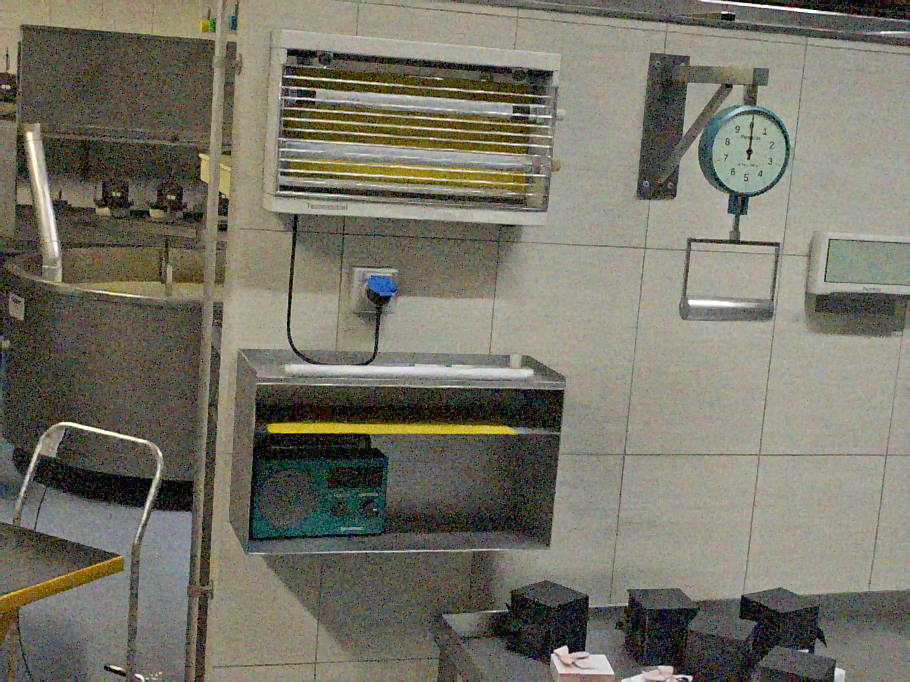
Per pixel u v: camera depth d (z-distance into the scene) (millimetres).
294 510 2585
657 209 2819
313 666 2789
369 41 2498
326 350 2682
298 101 2515
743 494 2987
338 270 2663
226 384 2659
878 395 3035
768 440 2981
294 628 2764
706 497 2964
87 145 8658
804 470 3018
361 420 2595
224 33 2571
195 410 6039
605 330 2834
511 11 2667
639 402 2883
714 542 2988
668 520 2949
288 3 2552
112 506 6135
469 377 2582
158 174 9022
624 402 2874
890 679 2728
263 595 2735
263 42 2552
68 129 8325
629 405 2878
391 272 2651
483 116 2617
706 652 2602
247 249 2609
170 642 4739
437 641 2774
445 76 2636
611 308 2830
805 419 2996
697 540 2976
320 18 2572
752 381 2946
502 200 2723
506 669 2668
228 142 6530
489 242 2735
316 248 2644
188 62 6370
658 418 2901
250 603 2730
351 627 2796
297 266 2640
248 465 2495
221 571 2703
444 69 2633
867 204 2947
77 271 7245
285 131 2581
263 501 2562
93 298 6006
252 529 2567
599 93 2744
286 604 2751
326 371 2507
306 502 2590
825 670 2458
